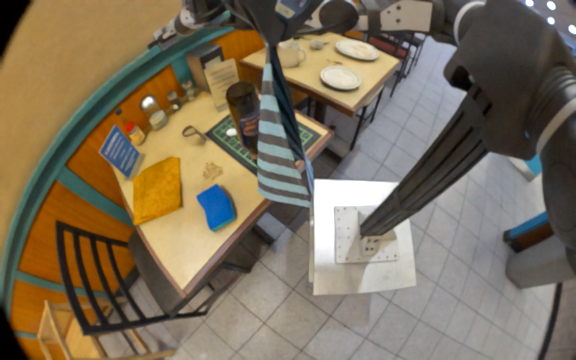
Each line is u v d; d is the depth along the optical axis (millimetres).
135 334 628
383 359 807
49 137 256
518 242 997
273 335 895
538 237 785
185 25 242
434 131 1662
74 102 307
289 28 118
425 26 200
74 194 423
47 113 217
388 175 1400
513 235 1009
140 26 372
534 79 71
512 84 99
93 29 230
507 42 86
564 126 51
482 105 170
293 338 891
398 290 1019
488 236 1155
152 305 892
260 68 757
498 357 609
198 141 560
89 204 509
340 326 927
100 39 276
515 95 98
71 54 209
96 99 366
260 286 1030
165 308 546
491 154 1593
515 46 78
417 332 874
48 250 309
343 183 819
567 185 52
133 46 401
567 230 50
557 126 59
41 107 185
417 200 378
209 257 405
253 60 793
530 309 736
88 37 232
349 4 192
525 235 906
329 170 1404
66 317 299
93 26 223
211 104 642
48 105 210
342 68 739
